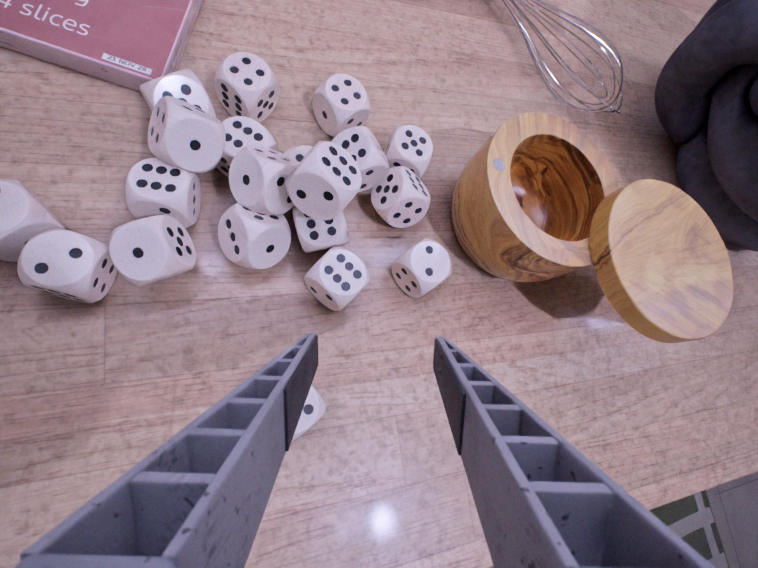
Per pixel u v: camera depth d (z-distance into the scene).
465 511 0.241
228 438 0.086
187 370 0.210
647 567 0.063
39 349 0.192
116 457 0.192
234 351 0.220
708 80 0.313
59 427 0.187
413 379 0.251
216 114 0.250
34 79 0.220
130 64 0.223
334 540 0.214
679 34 0.456
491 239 0.239
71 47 0.215
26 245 0.175
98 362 0.198
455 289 0.277
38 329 0.194
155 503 0.070
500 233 0.230
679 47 0.317
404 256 0.240
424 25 0.327
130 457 0.193
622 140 0.376
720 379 0.342
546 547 0.059
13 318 0.191
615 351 0.311
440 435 0.248
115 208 0.218
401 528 0.227
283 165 0.201
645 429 0.302
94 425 0.192
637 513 0.065
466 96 0.323
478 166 0.238
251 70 0.231
